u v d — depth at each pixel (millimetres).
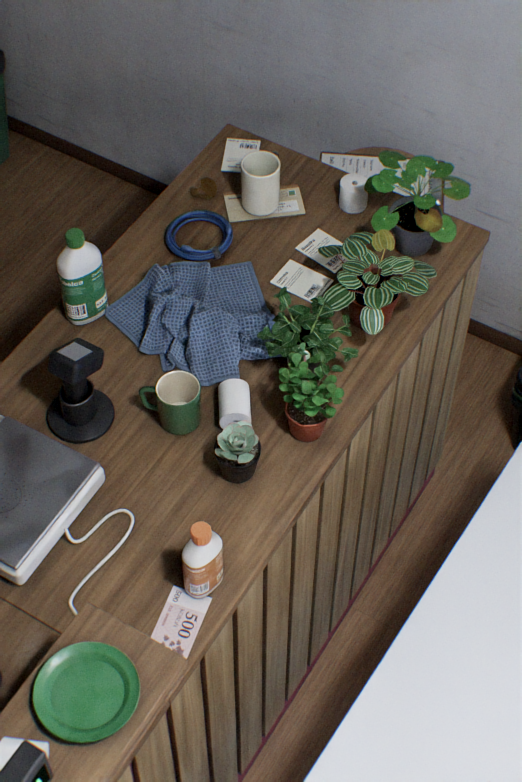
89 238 3811
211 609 2021
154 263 2490
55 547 2090
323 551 2457
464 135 3077
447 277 2470
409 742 1922
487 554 2126
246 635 2200
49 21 3626
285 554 2198
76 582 2050
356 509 2562
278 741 2838
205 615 2014
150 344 2349
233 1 3180
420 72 3012
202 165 2666
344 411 2267
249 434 2129
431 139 3145
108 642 1777
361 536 2728
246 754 2638
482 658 2008
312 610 2628
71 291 2307
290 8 3093
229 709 2326
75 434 2220
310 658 2811
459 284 2513
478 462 3311
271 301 2429
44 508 2062
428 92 3043
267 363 2334
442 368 2725
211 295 2432
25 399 2280
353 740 1923
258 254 2506
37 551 2032
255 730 2614
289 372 2156
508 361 3522
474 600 2072
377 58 3055
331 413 2104
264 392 2292
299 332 2260
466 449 3336
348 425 2247
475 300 3479
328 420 2254
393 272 2293
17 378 2310
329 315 2267
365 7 2964
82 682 1734
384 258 2501
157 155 3794
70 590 2041
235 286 2448
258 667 2389
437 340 2578
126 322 2391
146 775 2013
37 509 2061
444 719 1945
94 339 2368
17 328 3589
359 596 3065
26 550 2013
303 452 2211
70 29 3600
